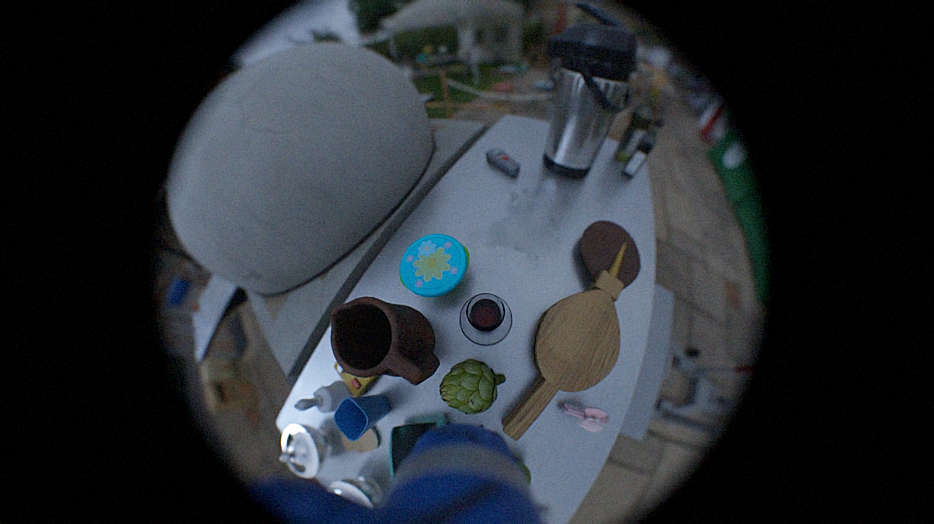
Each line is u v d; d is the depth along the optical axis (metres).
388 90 0.370
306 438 0.228
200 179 0.181
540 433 0.250
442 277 0.329
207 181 0.189
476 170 0.567
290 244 0.352
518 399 0.285
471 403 0.223
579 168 0.455
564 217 0.438
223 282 0.689
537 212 0.457
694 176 1.626
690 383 0.540
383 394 0.318
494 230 0.450
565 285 0.363
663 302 0.532
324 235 0.400
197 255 0.261
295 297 0.461
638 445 0.710
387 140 0.405
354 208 0.419
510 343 0.332
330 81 0.263
